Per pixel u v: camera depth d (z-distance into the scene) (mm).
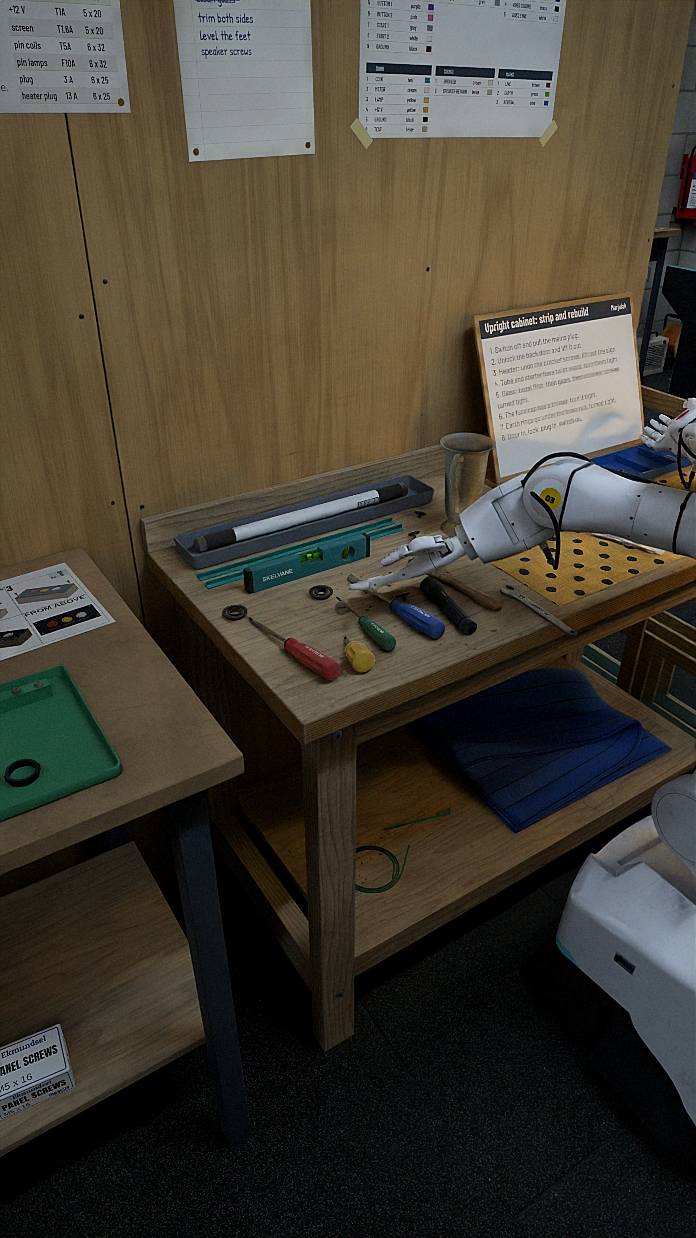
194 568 1349
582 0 1381
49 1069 1172
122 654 1082
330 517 1510
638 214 1679
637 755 1873
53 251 1120
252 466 1455
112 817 856
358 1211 1311
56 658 1074
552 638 1236
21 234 1089
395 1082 1487
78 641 1107
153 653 1084
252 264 1284
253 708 1730
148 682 1030
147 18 1051
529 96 1411
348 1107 1450
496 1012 1602
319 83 1209
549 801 1742
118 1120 1429
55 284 1141
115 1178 1350
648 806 2068
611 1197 1325
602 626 1388
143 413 1299
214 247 1239
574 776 1805
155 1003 1314
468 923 1777
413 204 1388
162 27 1065
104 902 1479
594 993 1413
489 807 1753
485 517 1140
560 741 1899
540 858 1676
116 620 1151
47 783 875
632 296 1781
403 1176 1354
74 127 1065
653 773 1844
